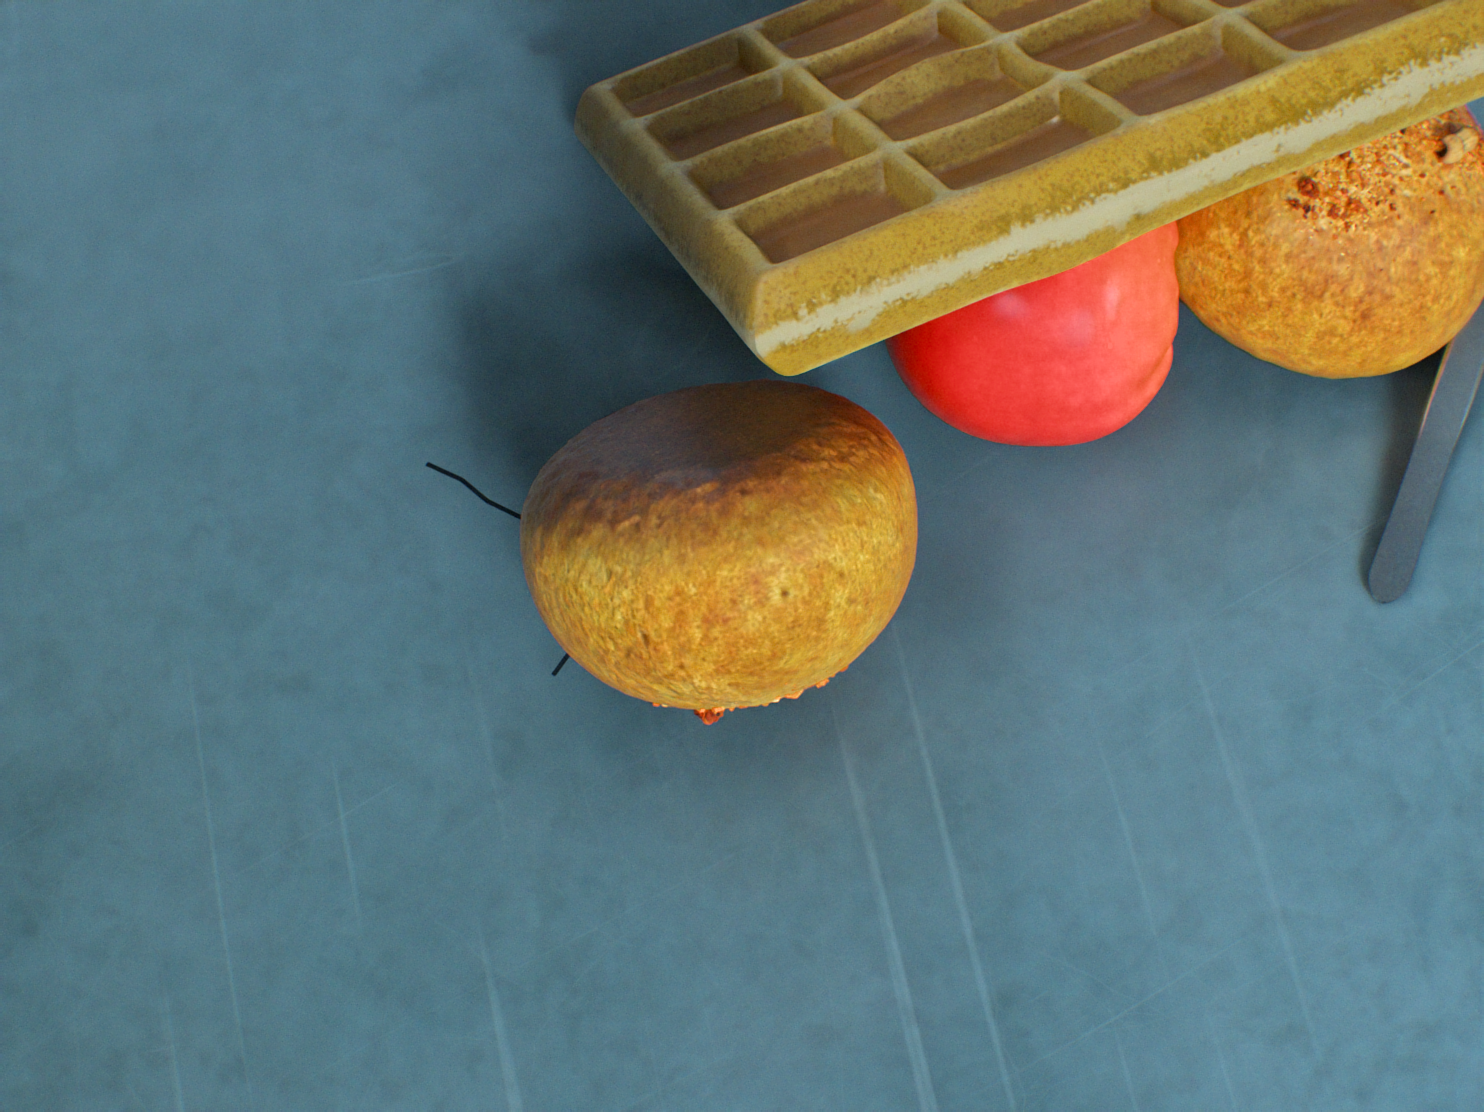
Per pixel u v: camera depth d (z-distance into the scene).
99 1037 0.560
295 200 0.650
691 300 0.627
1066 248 0.511
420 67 0.664
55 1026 0.562
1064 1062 0.540
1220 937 0.549
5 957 0.570
